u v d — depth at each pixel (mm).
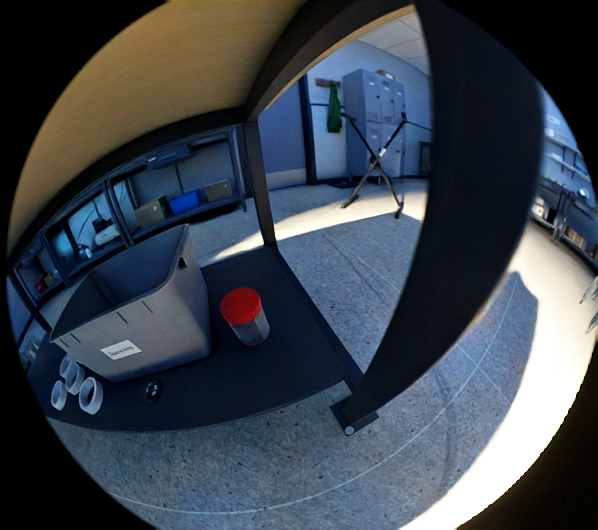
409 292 97
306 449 295
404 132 2055
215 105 322
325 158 2400
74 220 1057
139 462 157
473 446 170
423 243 78
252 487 200
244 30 74
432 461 193
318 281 807
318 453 284
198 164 1755
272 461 267
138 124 217
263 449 294
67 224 944
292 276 532
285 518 128
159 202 1426
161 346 235
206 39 70
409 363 109
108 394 181
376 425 324
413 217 1362
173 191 1775
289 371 287
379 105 1687
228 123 408
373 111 1722
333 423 348
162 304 200
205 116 364
